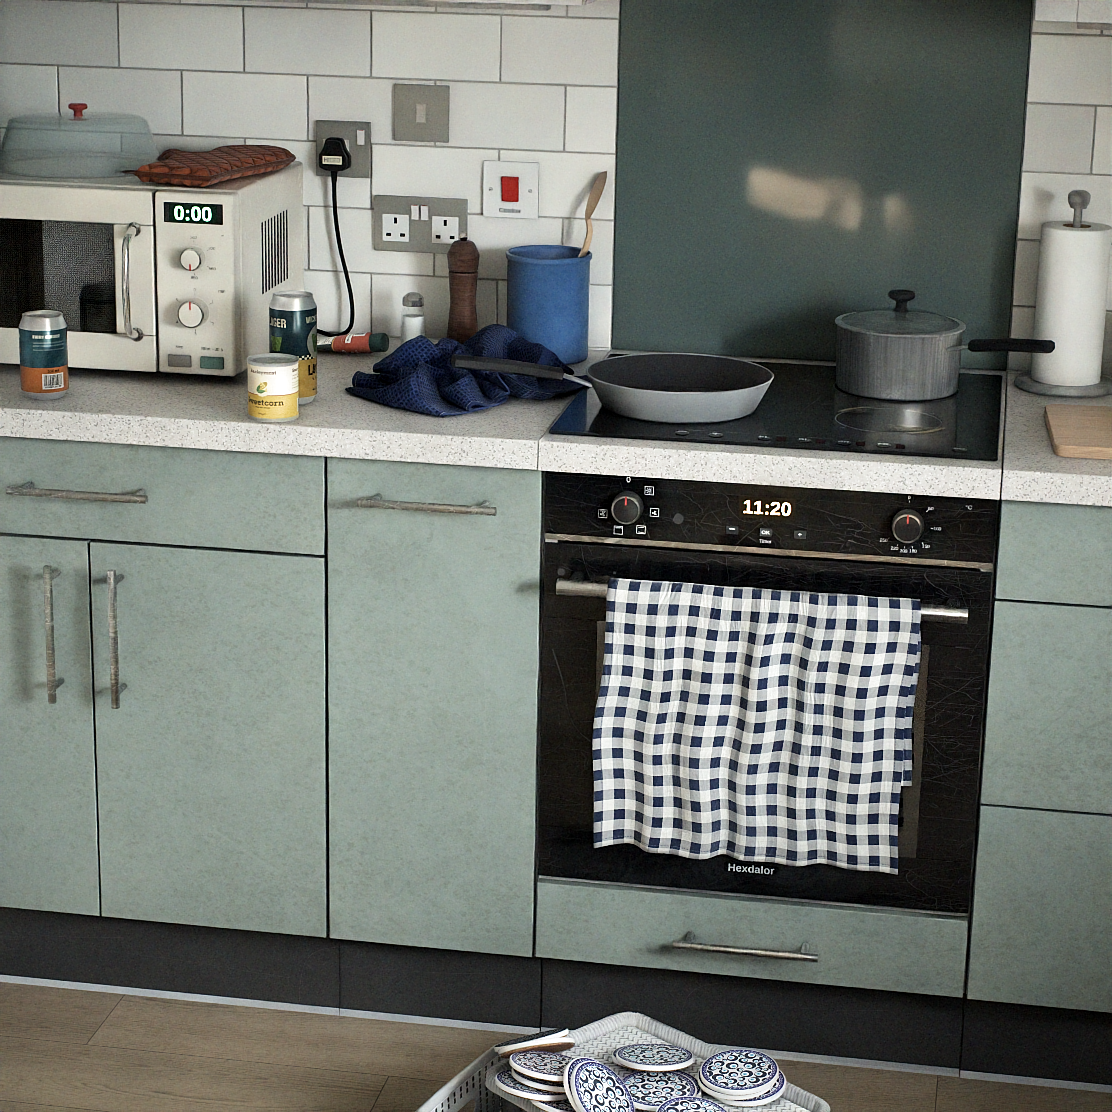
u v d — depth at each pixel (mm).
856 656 3341
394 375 3620
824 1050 3652
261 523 3513
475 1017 3734
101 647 3606
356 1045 3680
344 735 3577
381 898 3636
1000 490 3481
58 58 3978
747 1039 3669
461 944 3633
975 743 3422
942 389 3632
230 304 3611
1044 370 3717
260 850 3649
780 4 3766
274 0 3615
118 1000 3803
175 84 3956
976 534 3345
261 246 3720
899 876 3492
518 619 3485
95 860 3700
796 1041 3656
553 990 3702
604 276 3919
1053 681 3377
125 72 3965
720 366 3647
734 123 3825
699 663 3384
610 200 3886
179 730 3620
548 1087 3178
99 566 3573
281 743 3598
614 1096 3176
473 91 3877
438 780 3571
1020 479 3273
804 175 3827
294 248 3894
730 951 3518
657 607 3374
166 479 3520
